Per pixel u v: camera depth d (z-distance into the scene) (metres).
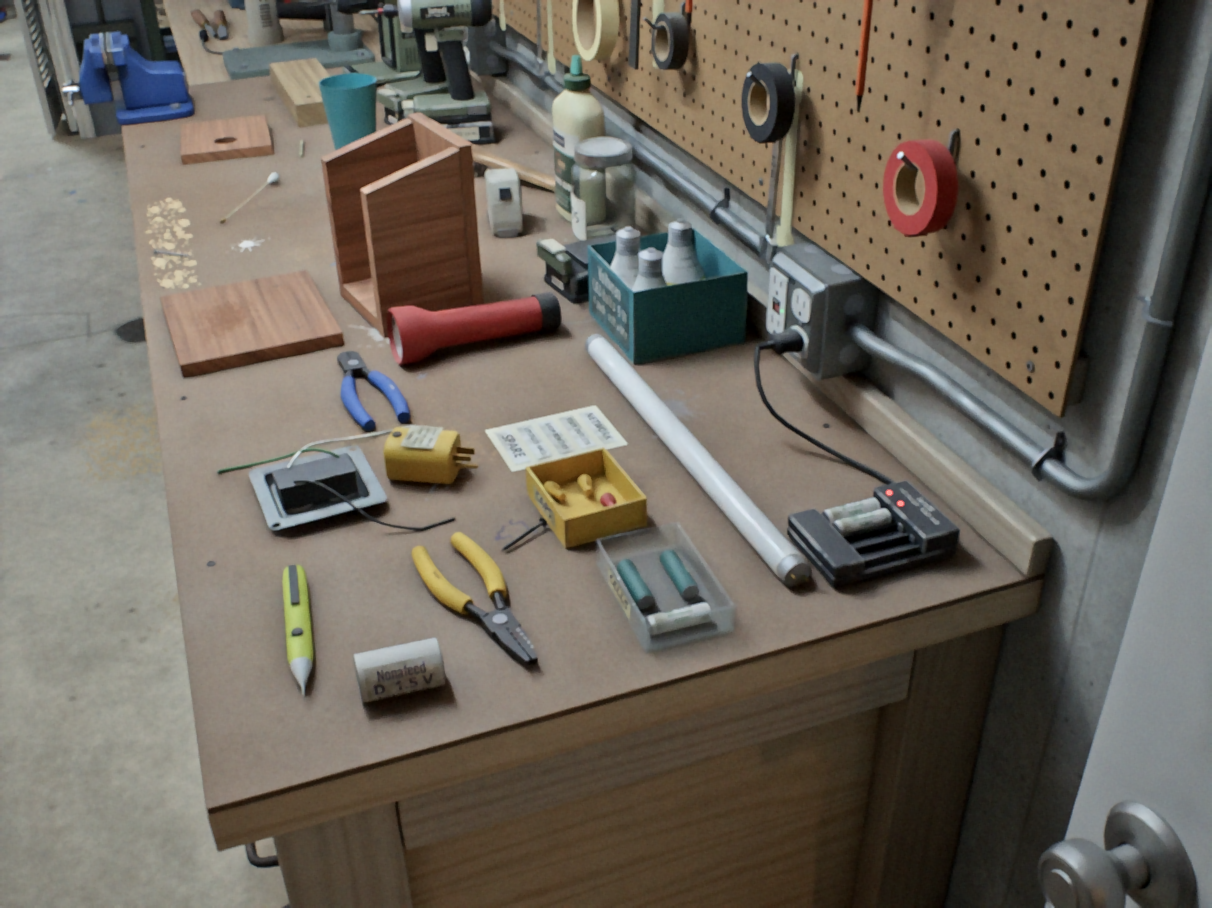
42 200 4.342
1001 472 0.991
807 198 1.154
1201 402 0.581
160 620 2.323
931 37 0.920
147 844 1.863
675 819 1.057
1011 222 0.877
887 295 1.100
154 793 1.951
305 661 0.863
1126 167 0.790
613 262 1.319
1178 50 0.729
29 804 1.934
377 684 0.832
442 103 1.880
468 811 0.901
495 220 1.563
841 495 1.058
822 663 0.913
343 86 1.852
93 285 3.685
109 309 3.534
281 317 1.349
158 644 2.263
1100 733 0.706
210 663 0.887
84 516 2.628
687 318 1.265
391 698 0.853
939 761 1.090
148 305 1.421
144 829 1.888
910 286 1.019
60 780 1.977
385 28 2.241
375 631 0.914
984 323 0.932
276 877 1.807
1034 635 0.994
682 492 1.066
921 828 1.136
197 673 0.878
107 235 4.035
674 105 1.403
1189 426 0.591
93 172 4.594
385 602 0.944
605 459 1.074
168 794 1.949
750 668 0.887
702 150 1.356
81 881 1.804
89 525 2.598
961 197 0.927
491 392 1.226
